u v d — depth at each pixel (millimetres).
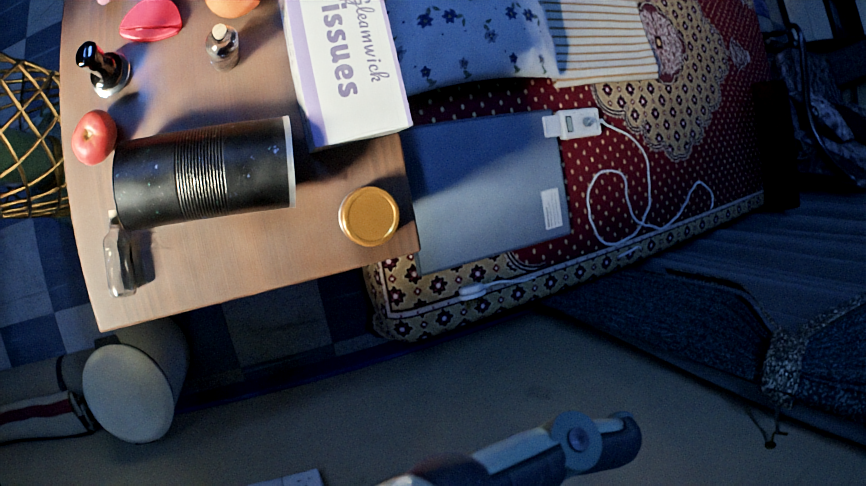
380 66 481
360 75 474
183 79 460
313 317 1293
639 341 904
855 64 1855
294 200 456
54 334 966
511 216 1009
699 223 1303
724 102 1336
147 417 782
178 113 463
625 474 609
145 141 386
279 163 425
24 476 629
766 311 692
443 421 905
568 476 83
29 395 822
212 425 987
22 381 819
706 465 554
